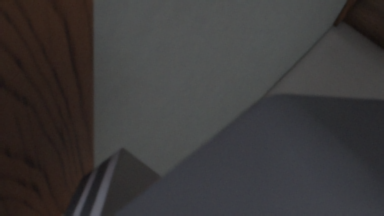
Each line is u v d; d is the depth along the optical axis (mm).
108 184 73
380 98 723
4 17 77
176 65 201
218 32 226
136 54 156
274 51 422
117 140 194
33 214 139
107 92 155
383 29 863
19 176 116
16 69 88
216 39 230
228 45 259
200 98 279
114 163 83
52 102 108
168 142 277
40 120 108
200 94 273
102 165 88
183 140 312
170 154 303
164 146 274
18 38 83
